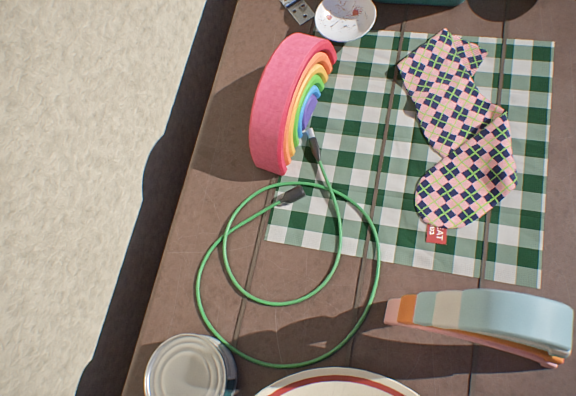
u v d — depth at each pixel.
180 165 0.766
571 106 0.536
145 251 0.699
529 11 0.585
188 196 0.583
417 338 0.485
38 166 0.478
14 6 0.425
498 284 0.488
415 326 0.431
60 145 0.503
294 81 0.502
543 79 0.552
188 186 0.588
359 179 0.551
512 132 0.538
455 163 0.533
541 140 0.529
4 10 0.415
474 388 0.460
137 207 0.662
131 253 0.664
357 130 0.572
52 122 0.488
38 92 0.465
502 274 0.490
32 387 0.513
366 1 0.598
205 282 0.544
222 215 0.567
